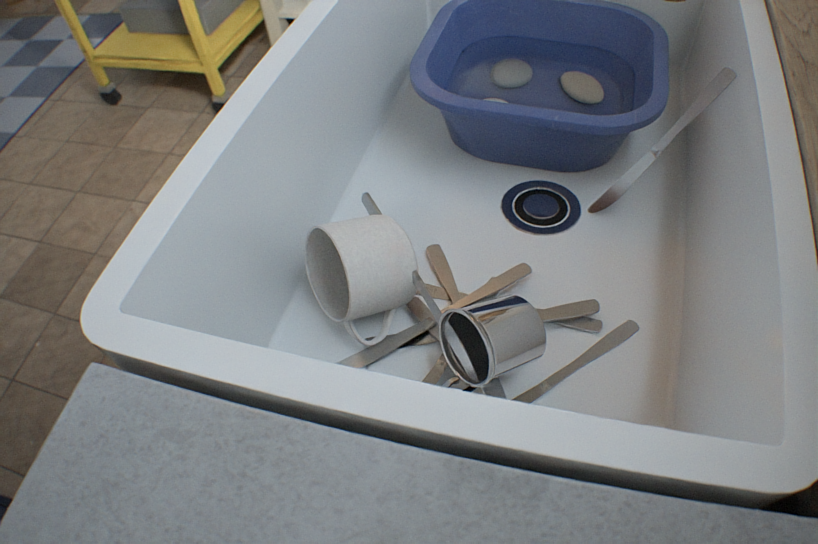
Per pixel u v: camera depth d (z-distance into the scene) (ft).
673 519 0.917
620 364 1.906
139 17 5.625
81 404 1.081
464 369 1.805
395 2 2.466
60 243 5.041
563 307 1.984
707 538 0.893
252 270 1.783
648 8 2.620
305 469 0.999
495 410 1.052
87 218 5.203
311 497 0.969
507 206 2.322
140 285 1.280
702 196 2.034
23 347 4.393
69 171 5.611
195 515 0.952
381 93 2.559
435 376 1.865
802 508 1.664
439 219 2.302
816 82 1.545
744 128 1.650
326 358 1.966
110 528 0.936
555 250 2.192
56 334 4.459
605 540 0.905
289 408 1.142
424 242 2.238
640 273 2.115
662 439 1.002
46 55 7.018
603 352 1.920
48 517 0.945
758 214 1.408
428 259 2.190
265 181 1.748
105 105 6.238
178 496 0.972
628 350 1.935
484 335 1.616
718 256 1.695
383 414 1.056
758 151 1.488
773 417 1.060
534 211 2.294
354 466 1.000
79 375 4.235
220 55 5.510
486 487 0.970
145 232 1.338
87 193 5.409
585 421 1.031
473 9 2.600
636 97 2.376
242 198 1.641
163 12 5.506
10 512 0.949
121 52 5.608
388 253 1.822
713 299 1.655
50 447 1.027
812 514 1.592
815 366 1.064
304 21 1.854
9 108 6.355
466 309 1.704
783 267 1.206
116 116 6.096
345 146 2.296
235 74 6.403
